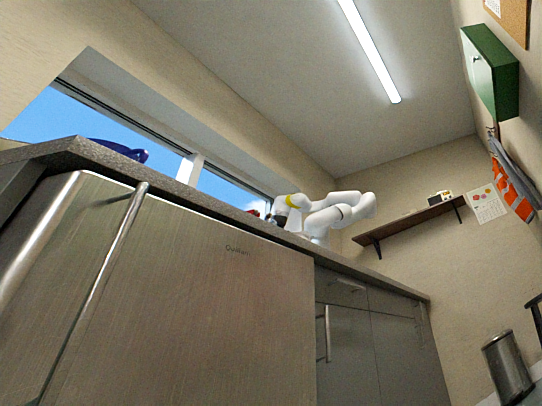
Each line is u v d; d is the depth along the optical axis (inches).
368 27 70.14
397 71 82.95
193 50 57.56
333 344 31.98
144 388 14.12
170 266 17.55
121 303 14.59
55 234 13.30
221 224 22.37
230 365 18.63
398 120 97.04
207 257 20.13
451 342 71.33
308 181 83.17
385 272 82.05
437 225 92.61
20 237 12.64
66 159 15.25
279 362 22.39
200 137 54.99
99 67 41.21
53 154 14.83
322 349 29.89
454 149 115.43
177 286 17.47
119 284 14.82
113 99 43.67
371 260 84.19
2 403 10.27
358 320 39.33
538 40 37.10
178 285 17.55
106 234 15.14
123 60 43.07
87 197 14.99
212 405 16.69
